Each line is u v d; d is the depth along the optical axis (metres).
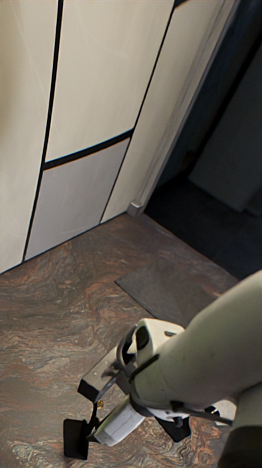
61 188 0.785
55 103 0.632
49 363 0.725
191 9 0.876
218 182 3.835
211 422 0.776
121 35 0.709
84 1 0.612
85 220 0.990
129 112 0.844
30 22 0.544
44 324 0.782
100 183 0.918
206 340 0.285
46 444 0.620
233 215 3.797
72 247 0.981
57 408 0.670
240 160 3.691
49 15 0.566
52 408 0.666
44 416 0.651
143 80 0.832
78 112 0.692
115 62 0.723
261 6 3.428
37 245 0.870
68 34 0.604
